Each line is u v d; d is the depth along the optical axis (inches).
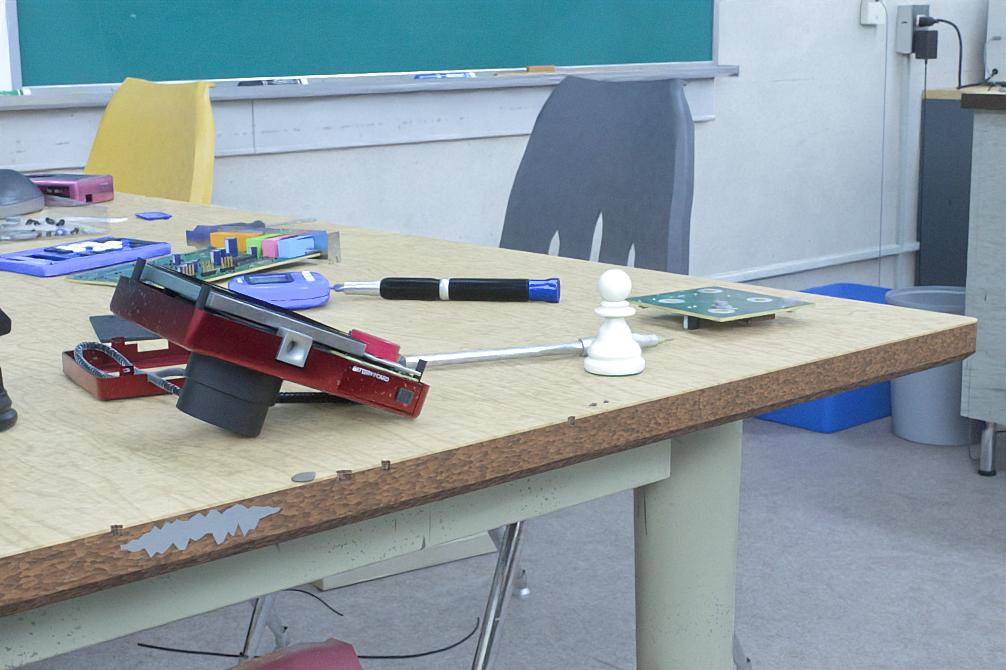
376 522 24.45
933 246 157.10
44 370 27.14
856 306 32.30
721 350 28.16
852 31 146.97
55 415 23.99
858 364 28.27
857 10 147.04
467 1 115.07
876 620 92.03
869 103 150.28
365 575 99.21
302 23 105.82
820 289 145.15
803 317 31.18
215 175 103.49
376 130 111.07
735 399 26.07
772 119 140.93
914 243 157.53
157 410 24.23
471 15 115.50
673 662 31.56
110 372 26.88
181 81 100.19
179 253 37.86
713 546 31.08
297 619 93.20
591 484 27.59
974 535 106.92
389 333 30.04
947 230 155.66
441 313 32.05
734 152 138.08
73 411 24.22
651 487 31.05
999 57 157.73
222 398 21.91
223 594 22.73
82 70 95.74
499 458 22.65
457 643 89.04
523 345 28.79
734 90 136.94
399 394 22.90
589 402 24.42
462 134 116.24
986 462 120.56
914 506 113.41
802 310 31.93
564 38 122.01
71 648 21.20
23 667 86.66
